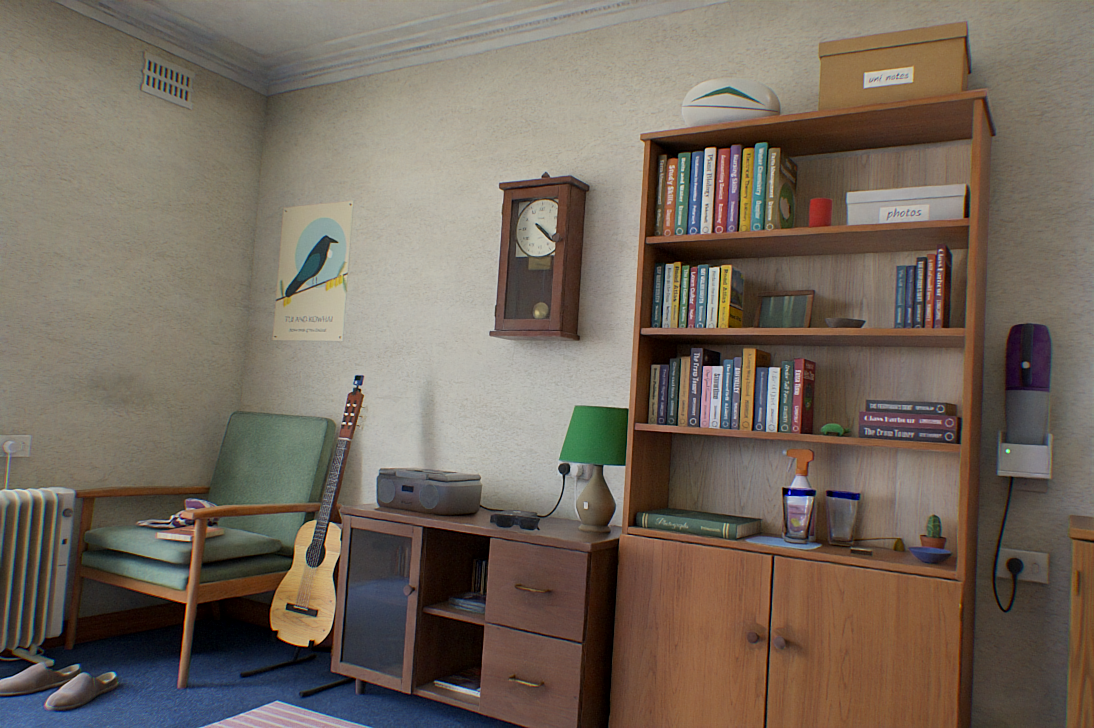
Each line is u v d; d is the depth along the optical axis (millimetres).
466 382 3228
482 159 3276
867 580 2125
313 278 3696
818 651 2171
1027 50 2338
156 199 3493
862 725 2103
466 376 3230
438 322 3322
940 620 2034
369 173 3578
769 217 2395
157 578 2930
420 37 3387
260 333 3844
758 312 2525
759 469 2598
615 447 2569
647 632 2414
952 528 2313
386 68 3565
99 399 3310
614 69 3007
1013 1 2366
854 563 2163
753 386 2419
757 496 2594
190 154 3621
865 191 2292
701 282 2517
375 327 3489
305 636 2955
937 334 2114
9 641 2885
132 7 3293
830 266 2538
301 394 3677
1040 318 2269
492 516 2696
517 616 2501
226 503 3528
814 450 2518
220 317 3768
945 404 2162
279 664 3098
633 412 2514
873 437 2236
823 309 2539
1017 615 2240
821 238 2337
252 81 3871
